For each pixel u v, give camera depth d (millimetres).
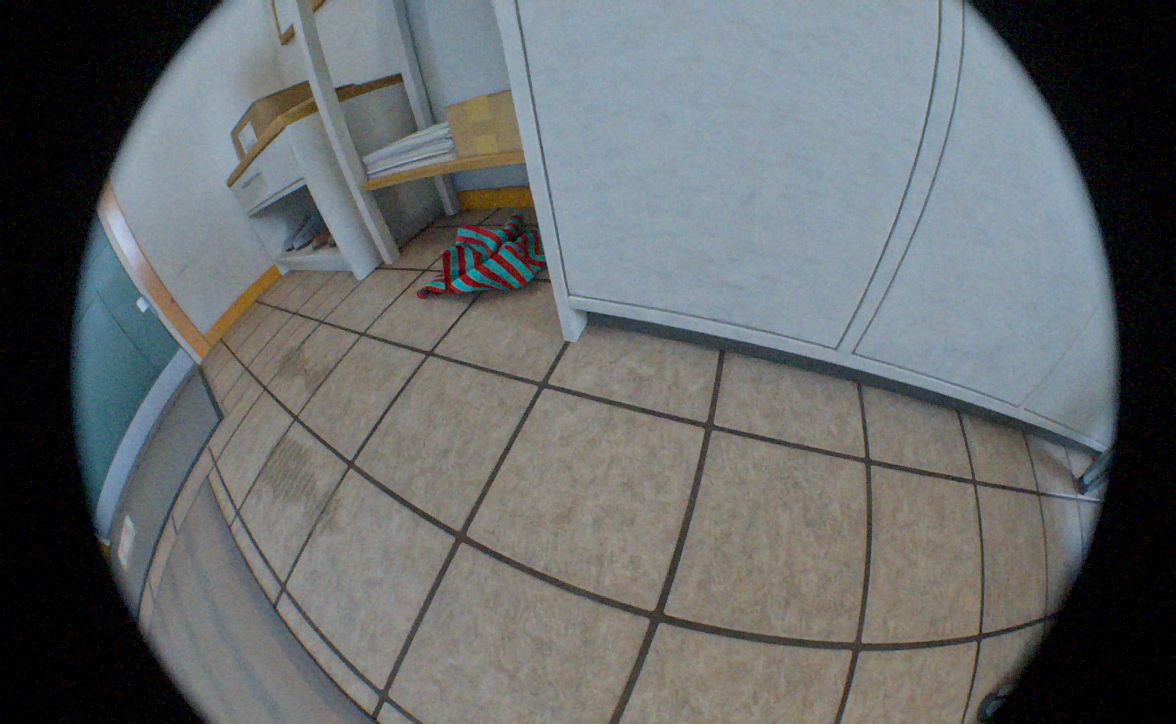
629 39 158
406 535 292
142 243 304
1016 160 72
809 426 328
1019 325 147
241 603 201
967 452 254
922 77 87
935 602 164
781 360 385
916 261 186
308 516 302
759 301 294
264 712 109
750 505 285
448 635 225
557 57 182
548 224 317
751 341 336
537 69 193
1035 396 167
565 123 227
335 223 562
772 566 242
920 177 140
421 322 523
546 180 280
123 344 299
